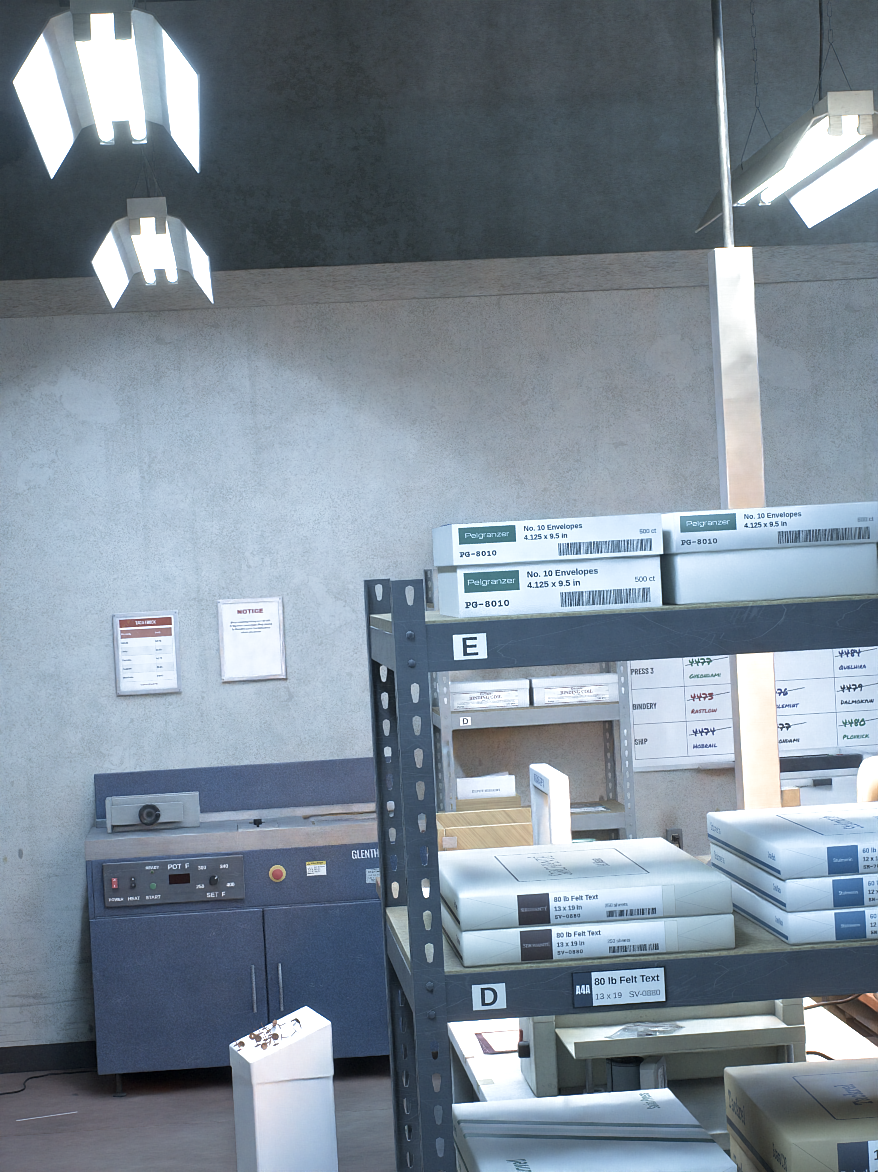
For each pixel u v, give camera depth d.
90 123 5.923
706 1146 3.161
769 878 3.150
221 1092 9.029
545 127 14.707
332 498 9.694
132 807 9.203
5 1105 9.004
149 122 14.517
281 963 9.035
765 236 14.818
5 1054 9.596
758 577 3.104
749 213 14.810
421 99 14.647
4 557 9.591
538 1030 4.372
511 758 9.755
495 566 3.077
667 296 9.798
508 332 9.747
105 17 4.792
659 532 3.090
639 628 3.033
